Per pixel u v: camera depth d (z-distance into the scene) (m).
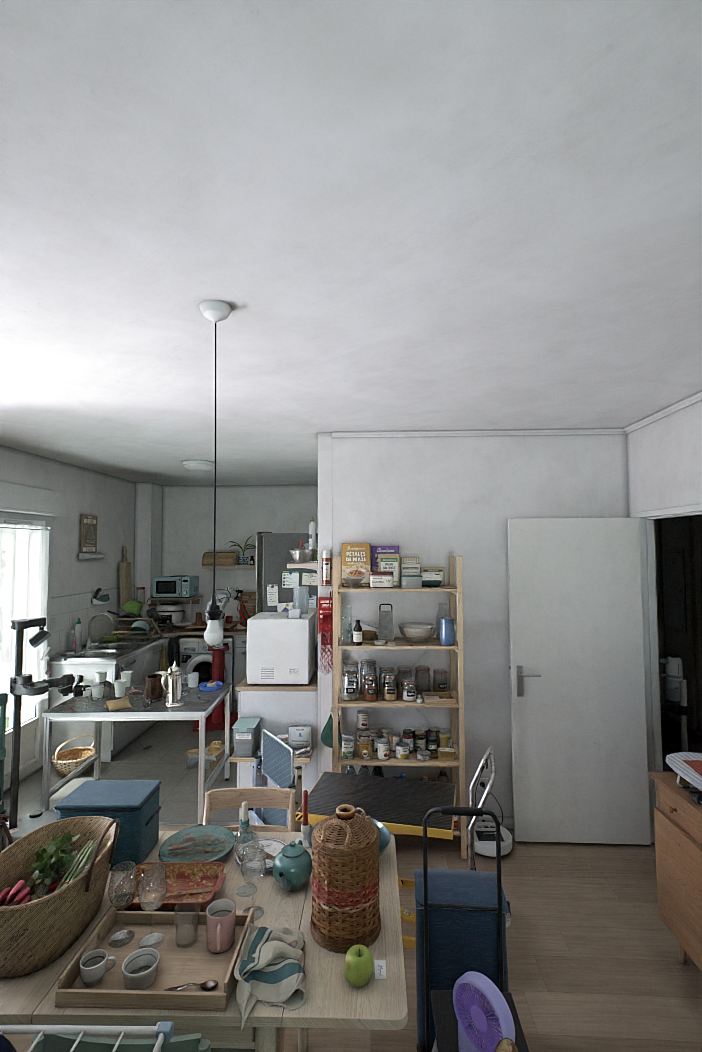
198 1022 1.273
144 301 1.721
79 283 1.608
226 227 1.328
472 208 1.258
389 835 1.896
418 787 2.675
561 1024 2.081
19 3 0.799
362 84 0.927
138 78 0.917
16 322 1.884
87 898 1.521
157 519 6.502
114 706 3.583
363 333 1.974
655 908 2.737
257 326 1.911
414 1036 2.028
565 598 3.366
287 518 6.602
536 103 0.969
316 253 1.443
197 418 3.246
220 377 2.474
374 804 2.499
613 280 1.601
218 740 5.091
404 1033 2.040
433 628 3.567
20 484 4.300
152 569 6.349
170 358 2.229
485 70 0.903
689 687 5.397
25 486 4.186
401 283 1.606
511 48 0.865
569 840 3.301
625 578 3.359
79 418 3.247
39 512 4.356
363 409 3.046
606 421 3.371
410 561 3.482
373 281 1.593
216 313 1.728
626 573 3.360
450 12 0.808
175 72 0.905
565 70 0.905
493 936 1.824
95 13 0.811
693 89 0.947
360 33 0.838
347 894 1.468
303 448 4.220
